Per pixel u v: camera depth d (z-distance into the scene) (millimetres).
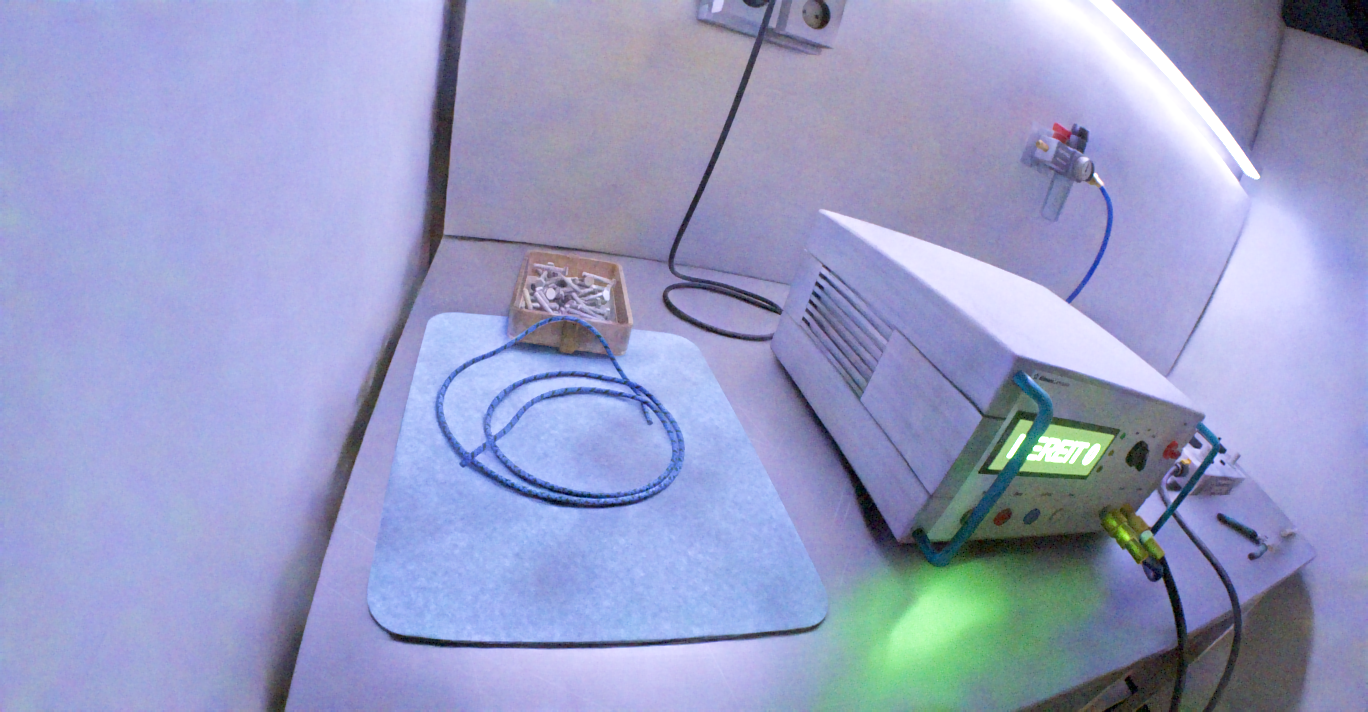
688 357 560
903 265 387
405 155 535
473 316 551
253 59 178
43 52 71
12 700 79
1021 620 334
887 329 404
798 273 549
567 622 287
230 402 220
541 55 610
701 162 716
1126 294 896
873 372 423
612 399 471
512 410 433
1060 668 296
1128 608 355
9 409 87
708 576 330
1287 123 561
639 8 580
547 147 687
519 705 246
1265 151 659
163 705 154
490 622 278
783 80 646
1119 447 347
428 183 723
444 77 685
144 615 149
